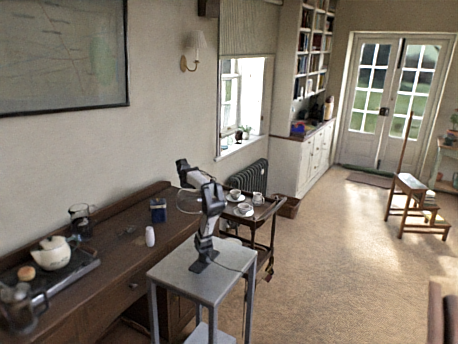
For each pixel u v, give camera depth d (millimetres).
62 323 1301
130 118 2019
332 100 4866
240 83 3689
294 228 3594
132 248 1701
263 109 3718
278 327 2333
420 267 3022
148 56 2041
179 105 2403
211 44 2589
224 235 2990
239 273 1580
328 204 4161
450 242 3429
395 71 4765
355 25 4585
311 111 4878
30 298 1186
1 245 1504
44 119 1555
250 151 3645
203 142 2784
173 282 1502
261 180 3668
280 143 3967
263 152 3976
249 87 3629
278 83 3754
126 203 2084
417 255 3196
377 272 2936
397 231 3601
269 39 3325
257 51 3158
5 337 1177
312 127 4275
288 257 3102
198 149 2740
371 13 4444
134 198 2138
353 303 2574
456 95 4236
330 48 4706
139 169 2181
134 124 2058
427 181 4693
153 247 1714
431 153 4579
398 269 2985
